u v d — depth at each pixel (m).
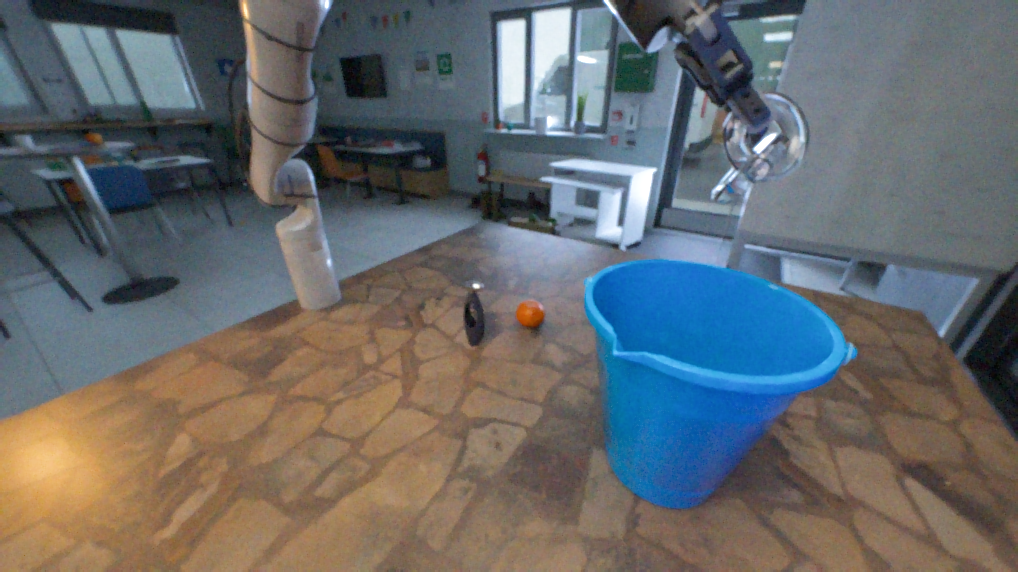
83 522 0.418
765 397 0.294
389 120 5.719
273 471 0.476
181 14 5.161
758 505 0.436
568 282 0.969
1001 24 1.084
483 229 1.368
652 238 3.845
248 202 5.207
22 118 4.278
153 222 4.353
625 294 0.480
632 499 0.442
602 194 3.388
